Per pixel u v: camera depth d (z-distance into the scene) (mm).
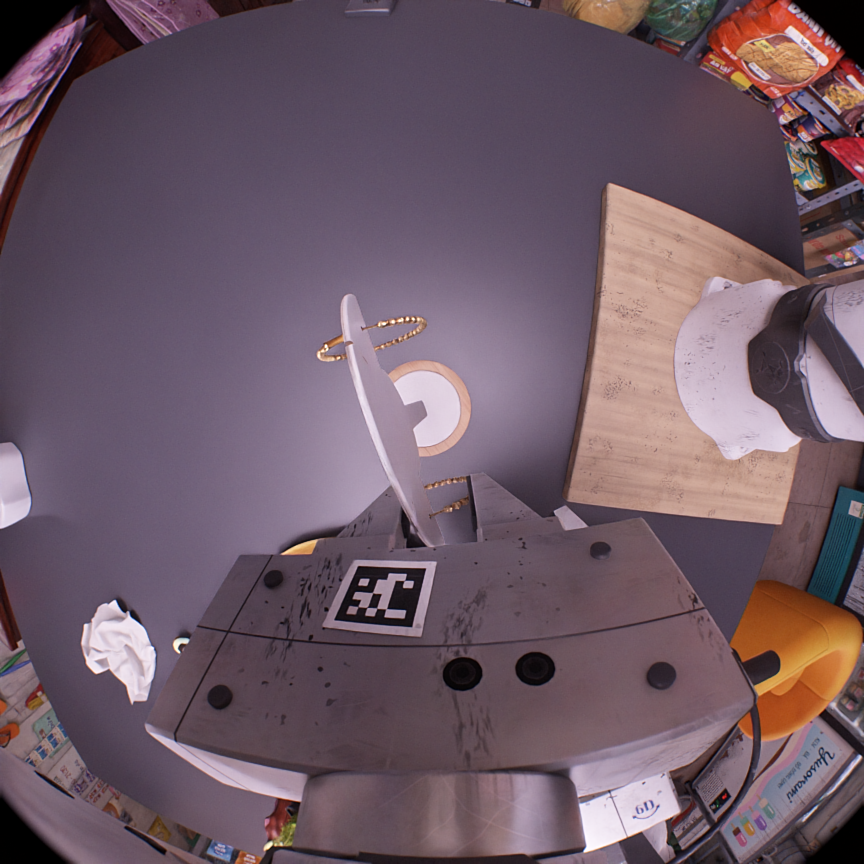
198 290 309
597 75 272
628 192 277
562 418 321
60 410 324
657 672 55
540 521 120
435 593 88
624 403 302
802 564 1253
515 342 313
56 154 274
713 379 254
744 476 309
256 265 306
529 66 274
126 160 285
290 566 102
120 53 356
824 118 287
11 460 310
